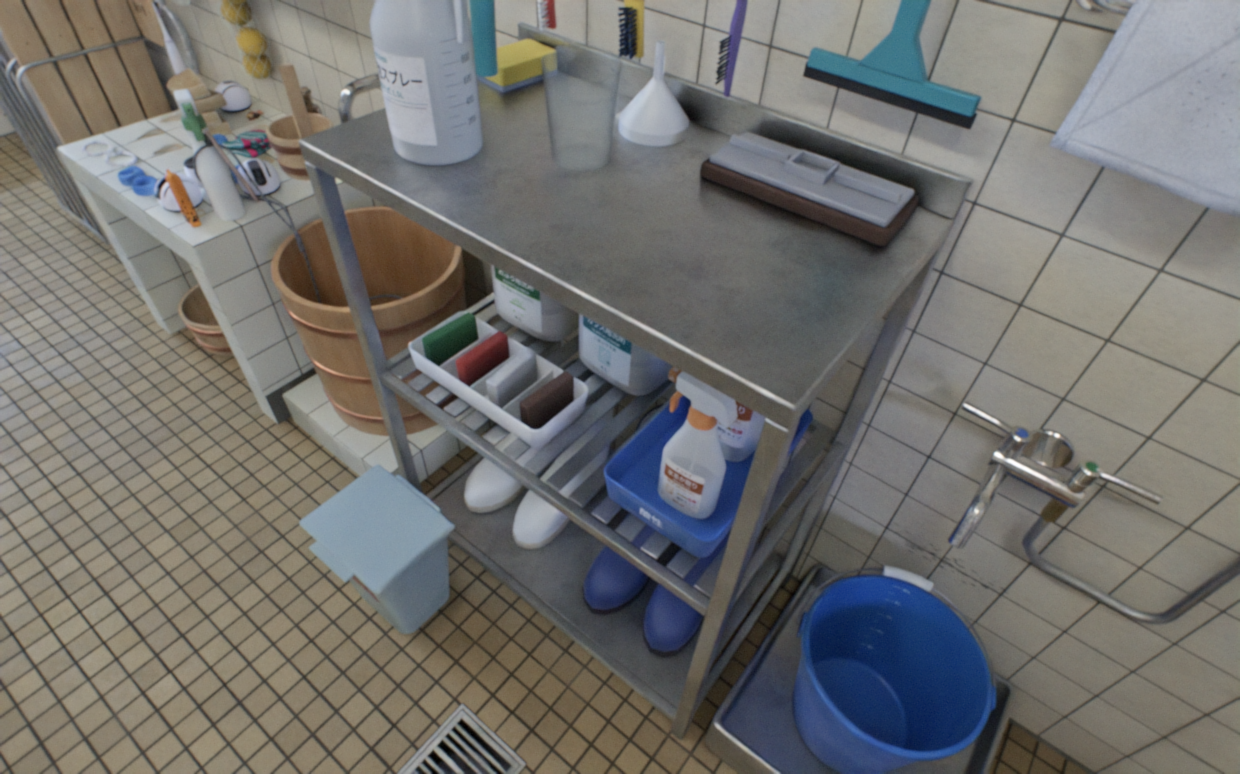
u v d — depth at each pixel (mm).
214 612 1331
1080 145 615
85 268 2053
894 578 1133
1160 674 1003
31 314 1898
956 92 704
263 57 1566
